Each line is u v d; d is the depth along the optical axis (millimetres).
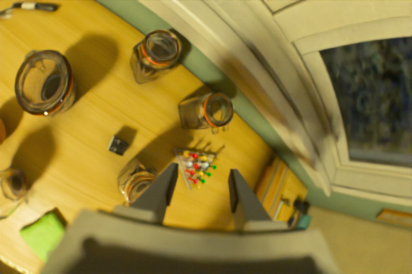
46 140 212
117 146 263
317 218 1078
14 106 166
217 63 280
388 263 371
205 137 394
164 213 85
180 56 329
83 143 253
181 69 350
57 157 225
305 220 908
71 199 238
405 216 284
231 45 204
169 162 349
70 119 237
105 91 269
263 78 243
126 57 284
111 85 275
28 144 189
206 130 395
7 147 160
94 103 260
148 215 60
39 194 200
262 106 334
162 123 336
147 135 320
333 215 979
